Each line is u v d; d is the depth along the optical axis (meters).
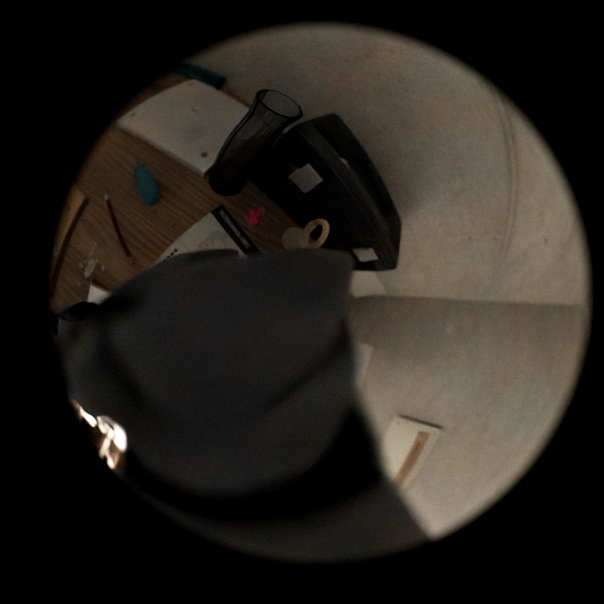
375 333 1.051
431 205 0.384
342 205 0.262
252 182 0.268
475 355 0.547
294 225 0.360
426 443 0.456
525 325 0.347
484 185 0.206
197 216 0.202
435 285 0.758
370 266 0.413
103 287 0.078
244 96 0.169
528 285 0.304
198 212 0.202
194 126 0.120
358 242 0.342
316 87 0.154
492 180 0.173
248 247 0.281
